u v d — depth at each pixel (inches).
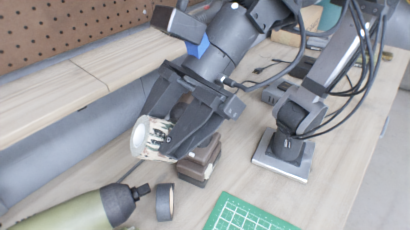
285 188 21.41
